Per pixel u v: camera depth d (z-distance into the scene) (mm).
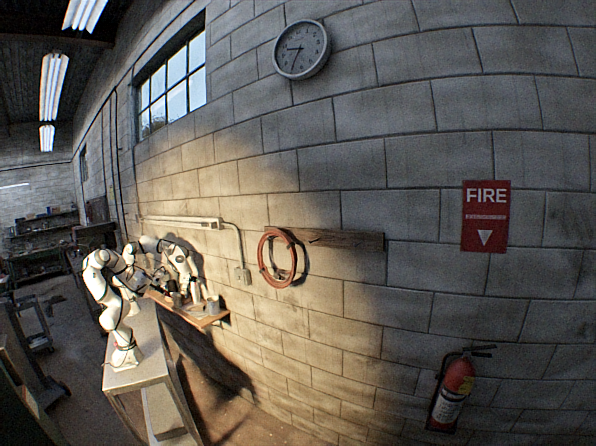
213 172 1455
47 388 1318
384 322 975
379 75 805
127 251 1578
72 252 4070
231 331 1677
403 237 877
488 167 652
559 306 520
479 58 578
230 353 1761
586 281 445
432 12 617
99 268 1118
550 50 397
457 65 631
